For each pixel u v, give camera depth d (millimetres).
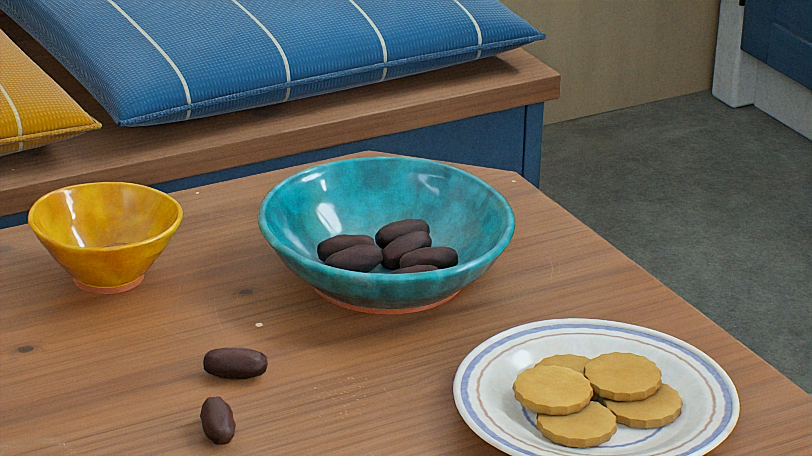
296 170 1725
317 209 1603
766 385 1445
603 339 1458
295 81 2093
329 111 2128
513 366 1431
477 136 2227
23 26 2236
